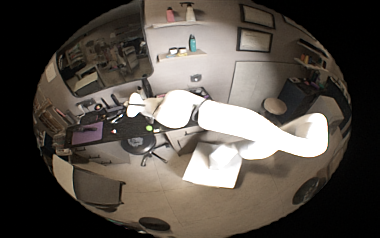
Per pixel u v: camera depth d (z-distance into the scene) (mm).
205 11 520
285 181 1112
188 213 957
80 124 931
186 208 1015
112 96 905
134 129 882
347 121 1050
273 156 1413
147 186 1226
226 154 530
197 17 573
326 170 739
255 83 1313
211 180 720
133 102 390
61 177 428
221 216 890
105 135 847
